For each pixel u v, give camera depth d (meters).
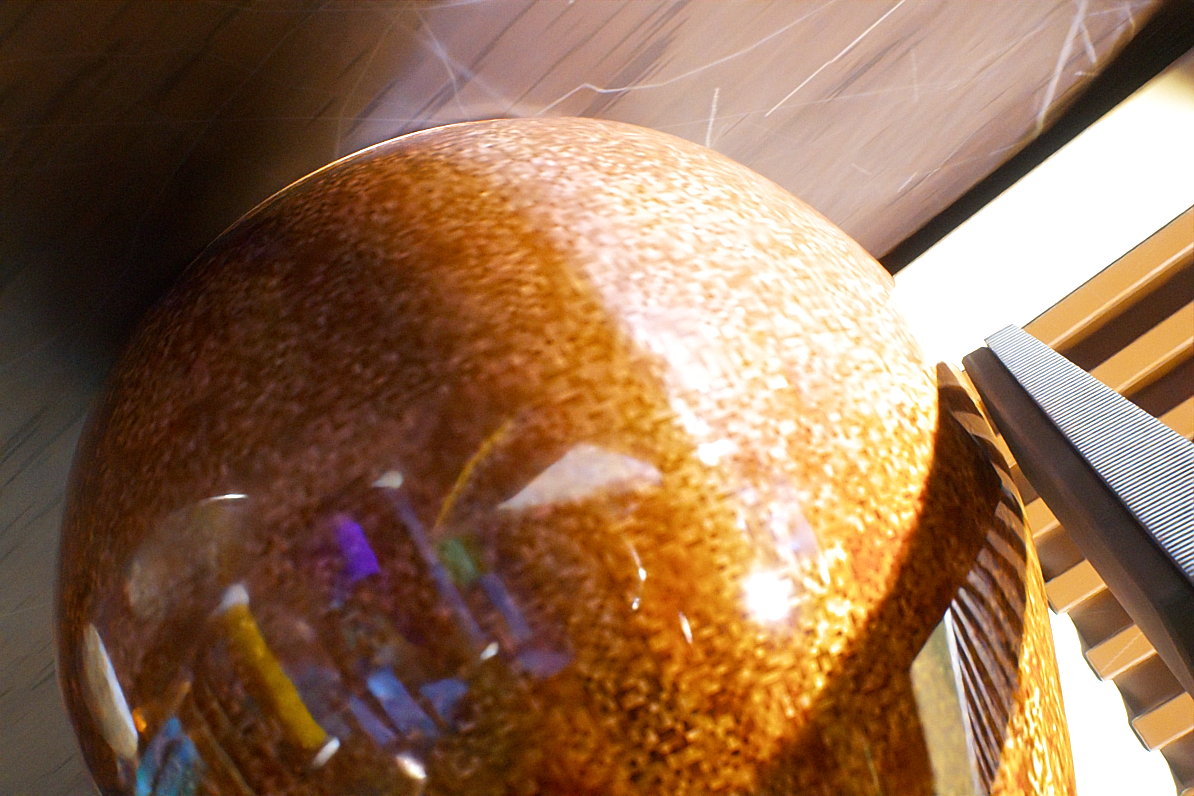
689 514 0.084
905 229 0.171
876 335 0.098
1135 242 0.155
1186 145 0.153
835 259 0.102
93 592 0.095
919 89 0.144
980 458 0.099
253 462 0.088
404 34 0.103
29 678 0.163
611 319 0.089
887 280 0.106
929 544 0.090
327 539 0.085
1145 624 0.080
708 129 0.132
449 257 0.092
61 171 0.098
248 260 0.099
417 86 0.108
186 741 0.089
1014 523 0.100
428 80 0.108
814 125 0.140
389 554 0.084
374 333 0.089
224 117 0.101
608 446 0.085
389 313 0.090
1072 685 0.153
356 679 0.083
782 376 0.090
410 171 0.100
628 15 0.112
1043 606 0.101
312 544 0.085
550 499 0.084
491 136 0.103
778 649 0.083
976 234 0.163
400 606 0.083
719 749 0.082
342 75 0.103
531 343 0.088
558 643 0.082
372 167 0.102
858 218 0.162
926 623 0.088
